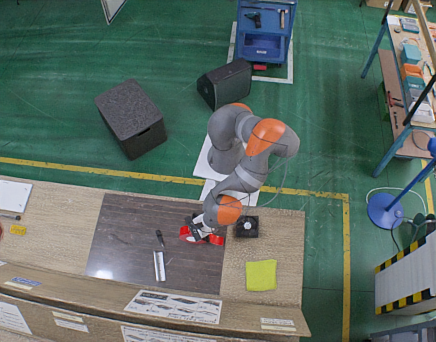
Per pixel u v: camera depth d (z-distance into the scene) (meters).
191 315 1.554
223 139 1.857
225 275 1.876
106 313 1.774
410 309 2.208
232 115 1.818
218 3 4.170
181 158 3.142
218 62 3.685
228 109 1.833
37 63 3.750
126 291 1.756
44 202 2.078
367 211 2.888
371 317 2.475
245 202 2.928
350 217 2.866
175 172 3.077
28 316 1.573
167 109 3.398
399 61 2.627
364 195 2.958
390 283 2.310
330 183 3.015
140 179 3.047
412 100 2.351
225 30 3.926
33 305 1.504
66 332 1.597
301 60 3.700
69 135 3.272
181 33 3.910
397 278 2.214
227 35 3.885
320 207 2.912
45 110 3.422
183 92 3.495
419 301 1.898
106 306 1.524
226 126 1.810
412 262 2.040
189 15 4.063
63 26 4.043
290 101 3.435
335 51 3.773
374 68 3.660
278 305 1.769
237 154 2.051
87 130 3.295
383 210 2.849
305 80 3.564
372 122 3.318
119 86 3.109
